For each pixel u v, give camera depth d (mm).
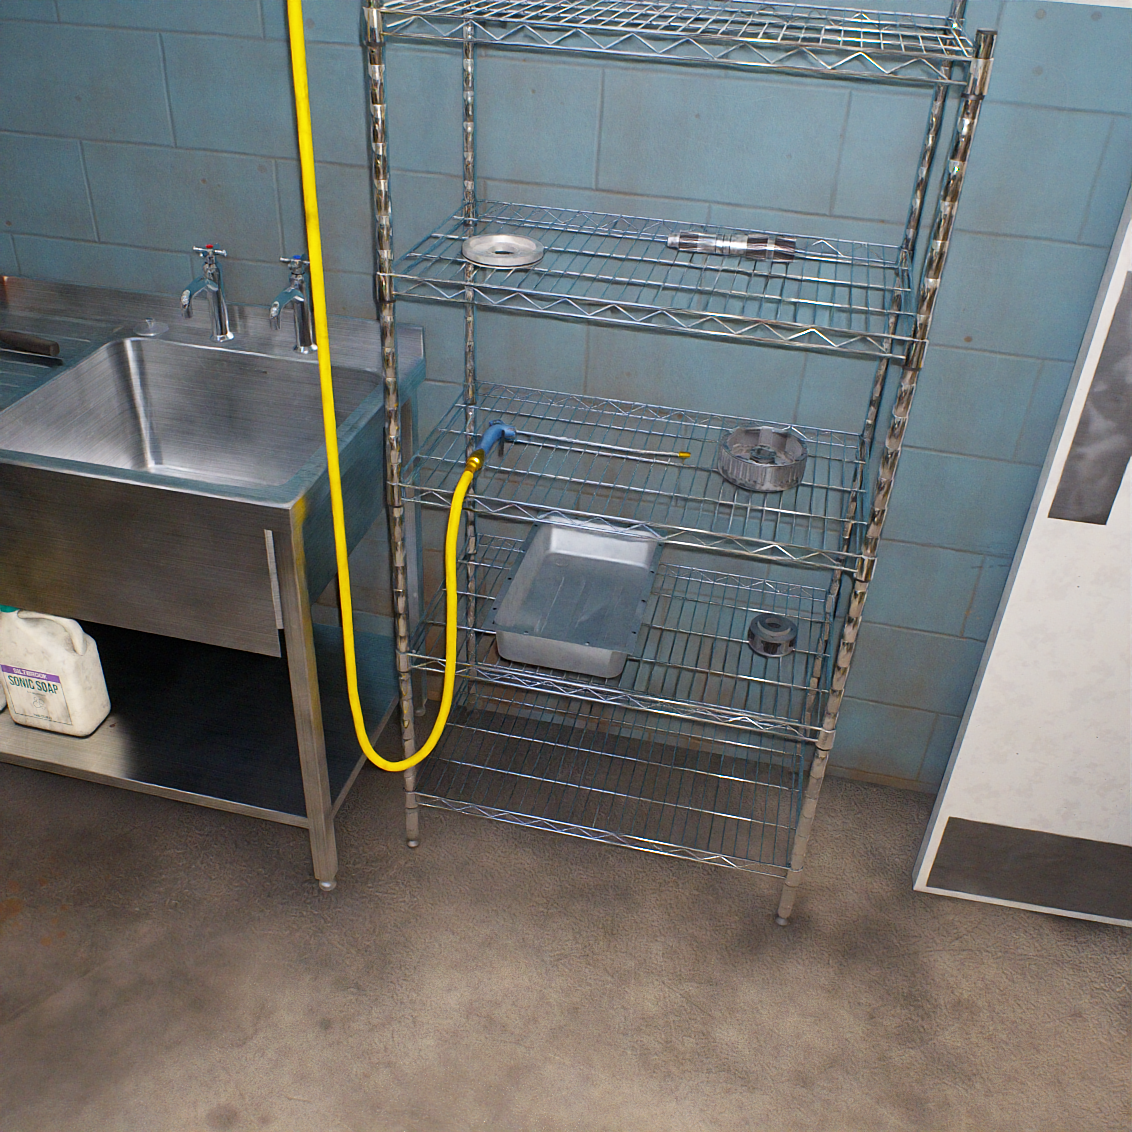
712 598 2317
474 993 1984
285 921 2096
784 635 2014
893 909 2185
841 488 1855
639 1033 1931
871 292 1904
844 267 1892
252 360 2131
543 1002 1975
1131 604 1777
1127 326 1543
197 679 2374
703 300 1979
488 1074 1853
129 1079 1814
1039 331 1874
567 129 1873
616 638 2047
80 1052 1849
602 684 2486
